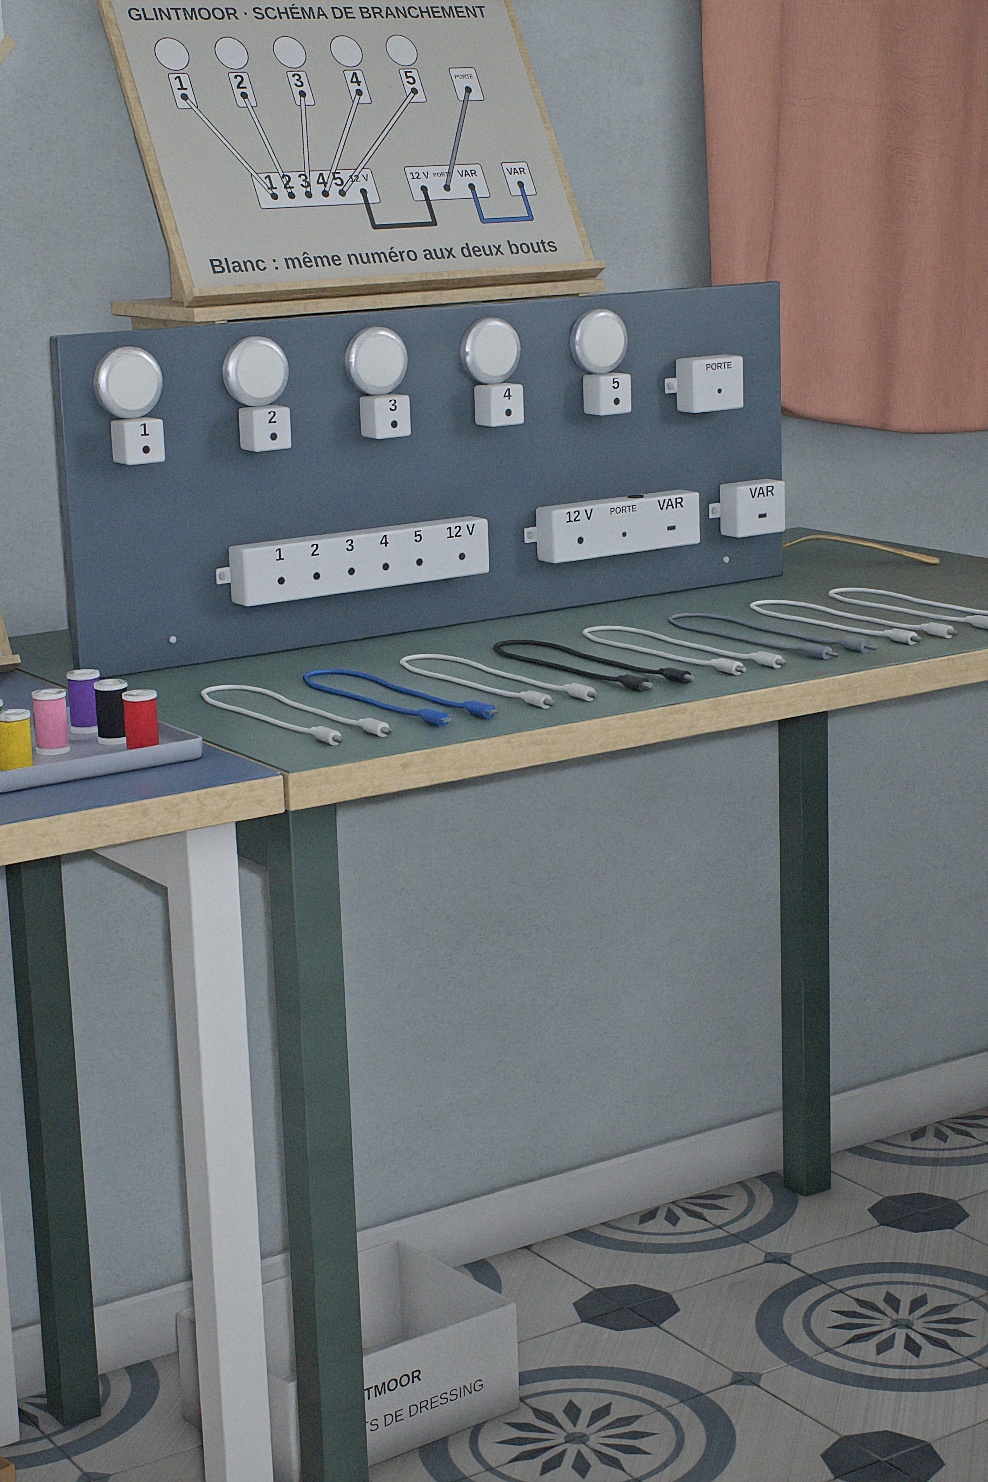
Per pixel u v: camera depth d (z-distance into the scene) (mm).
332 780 1927
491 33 2584
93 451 2213
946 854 3197
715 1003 3036
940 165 2910
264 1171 2740
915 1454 2447
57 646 2405
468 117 2538
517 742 2011
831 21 2806
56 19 2408
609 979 2946
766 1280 2823
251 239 2375
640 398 2511
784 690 2147
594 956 2929
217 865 1932
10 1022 2552
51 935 2456
